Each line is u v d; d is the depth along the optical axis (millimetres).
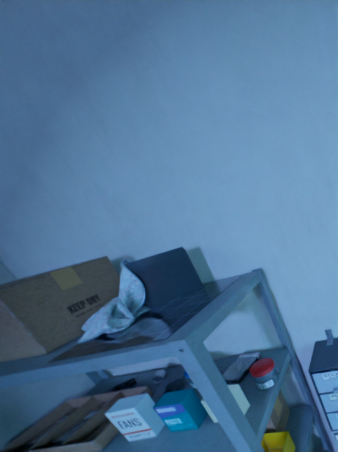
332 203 710
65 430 771
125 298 637
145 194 728
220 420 512
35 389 868
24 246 822
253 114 630
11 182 736
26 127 671
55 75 618
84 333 583
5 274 852
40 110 652
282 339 895
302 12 545
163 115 642
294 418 983
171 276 697
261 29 560
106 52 593
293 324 892
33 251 827
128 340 500
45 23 577
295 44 568
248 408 675
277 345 936
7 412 796
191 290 732
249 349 952
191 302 636
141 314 650
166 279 692
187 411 628
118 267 835
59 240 805
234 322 903
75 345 554
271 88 605
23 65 613
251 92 611
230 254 793
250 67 590
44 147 690
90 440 712
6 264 854
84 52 596
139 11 559
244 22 557
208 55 585
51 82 625
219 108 628
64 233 794
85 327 608
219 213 740
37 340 538
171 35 574
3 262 852
